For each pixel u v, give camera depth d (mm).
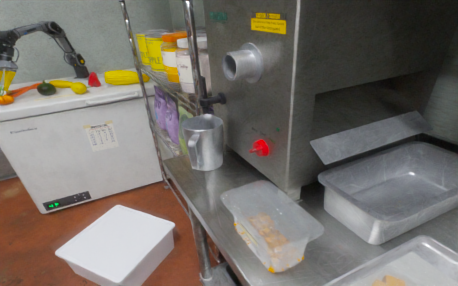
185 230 1705
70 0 1930
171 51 1080
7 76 1506
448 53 676
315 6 426
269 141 608
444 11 555
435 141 727
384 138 623
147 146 1933
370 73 550
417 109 692
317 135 589
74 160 1761
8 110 1480
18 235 1735
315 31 448
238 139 743
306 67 475
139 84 1799
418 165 718
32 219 1856
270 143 607
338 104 649
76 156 1755
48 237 1707
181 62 964
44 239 1694
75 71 1958
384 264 501
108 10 2049
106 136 1775
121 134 1811
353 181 652
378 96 692
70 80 1955
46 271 1494
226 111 753
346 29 473
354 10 461
